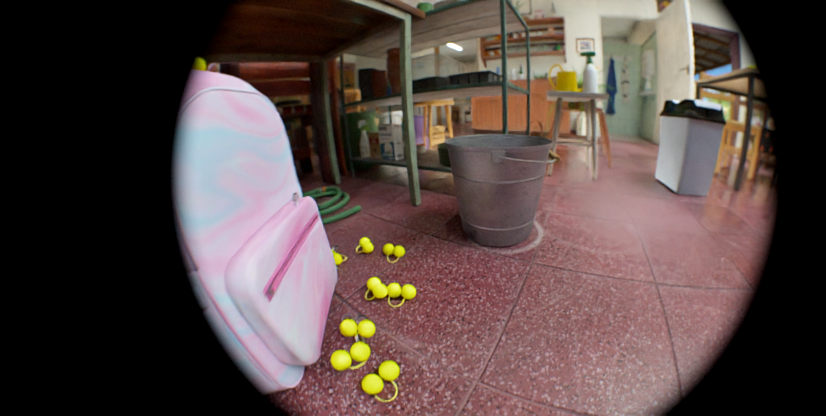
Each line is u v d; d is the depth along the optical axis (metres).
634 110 3.789
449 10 0.690
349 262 0.472
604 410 0.155
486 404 0.190
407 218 0.713
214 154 0.132
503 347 0.278
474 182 0.487
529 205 0.518
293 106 0.965
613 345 0.248
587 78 0.950
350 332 0.259
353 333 0.263
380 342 0.277
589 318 0.310
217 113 0.134
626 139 3.072
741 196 0.687
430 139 1.561
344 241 0.560
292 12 0.410
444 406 0.187
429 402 0.191
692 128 0.692
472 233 0.564
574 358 0.242
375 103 1.127
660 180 0.980
